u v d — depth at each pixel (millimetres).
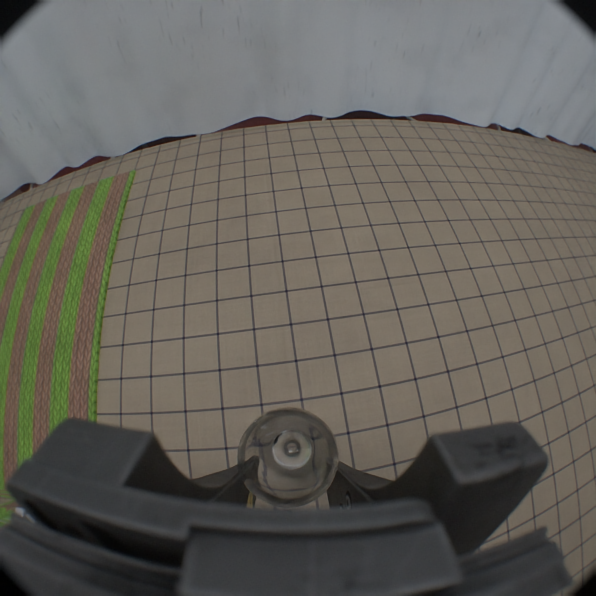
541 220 266
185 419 188
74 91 219
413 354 206
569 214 274
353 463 175
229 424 187
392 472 171
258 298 226
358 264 238
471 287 229
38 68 181
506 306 221
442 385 195
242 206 267
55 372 195
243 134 320
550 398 185
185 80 253
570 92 260
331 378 200
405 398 193
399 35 233
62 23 144
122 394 194
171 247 249
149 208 271
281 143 309
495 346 206
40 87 200
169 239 253
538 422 177
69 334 210
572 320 213
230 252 245
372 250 244
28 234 264
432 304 223
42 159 286
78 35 165
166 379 200
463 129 336
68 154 295
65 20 143
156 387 197
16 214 289
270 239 250
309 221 258
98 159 576
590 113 285
